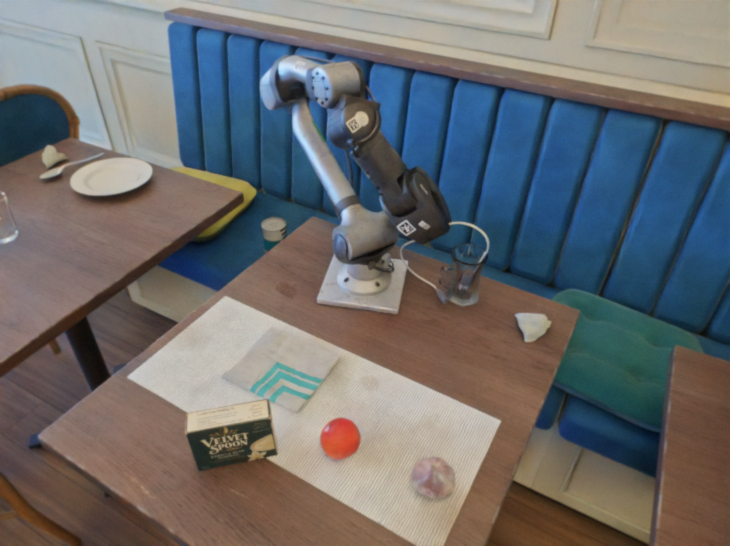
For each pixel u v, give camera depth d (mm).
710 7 1139
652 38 1211
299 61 979
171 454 777
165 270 1787
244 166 1849
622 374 1174
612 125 1254
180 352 926
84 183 1341
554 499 1443
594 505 1377
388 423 822
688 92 1229
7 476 1540
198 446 720
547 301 1052
